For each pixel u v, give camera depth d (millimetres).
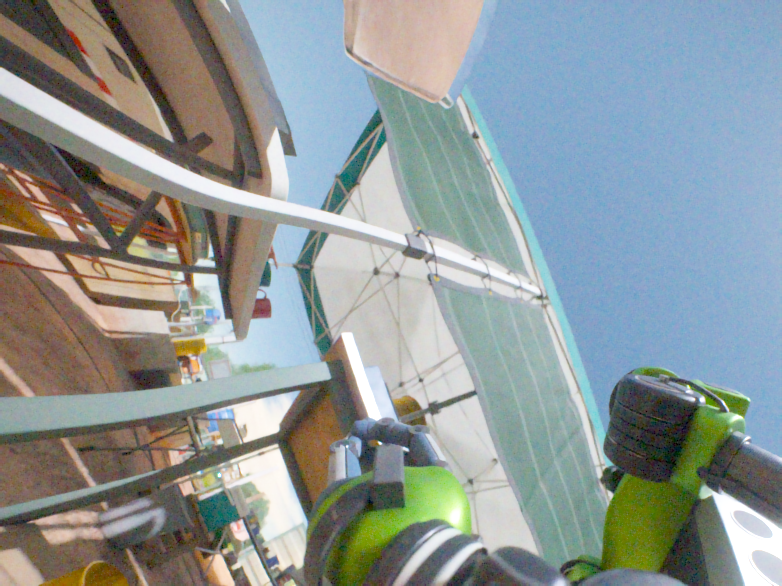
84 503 463
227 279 749
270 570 2981
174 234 1405
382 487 103
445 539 99
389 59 443
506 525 2761
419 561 86
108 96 2736
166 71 657
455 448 3164
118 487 493
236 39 424
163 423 2301
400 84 462
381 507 106
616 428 341
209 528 1478
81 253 501
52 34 648
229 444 1870
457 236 844
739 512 331
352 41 484
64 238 2156
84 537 893
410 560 88
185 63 550
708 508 365
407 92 442
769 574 224
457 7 346
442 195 880
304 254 2918
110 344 2116
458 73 371
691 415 279
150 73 750
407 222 2560
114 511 1021
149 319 2377
